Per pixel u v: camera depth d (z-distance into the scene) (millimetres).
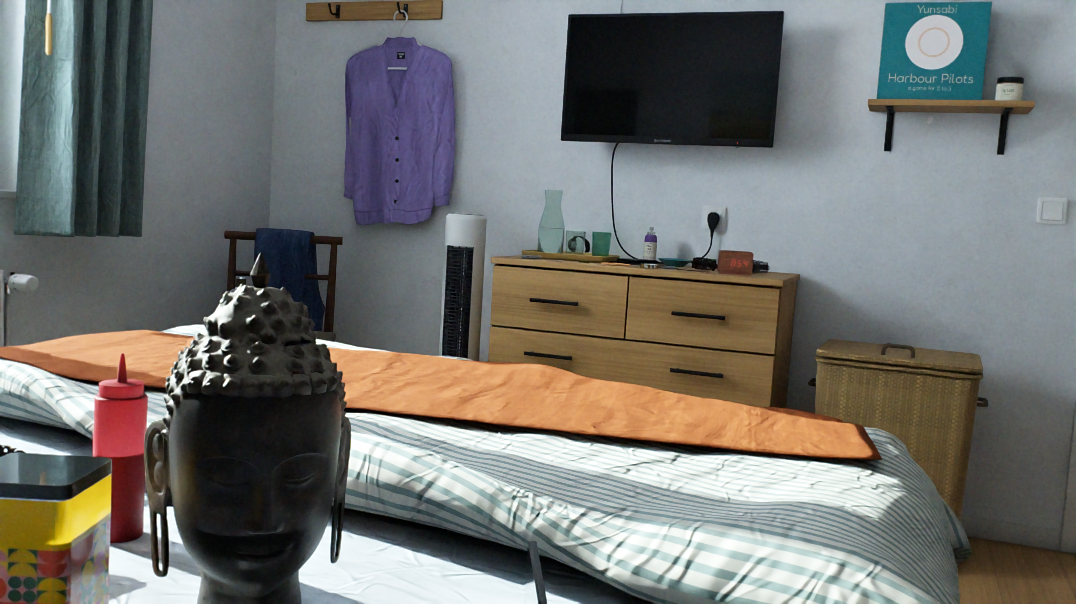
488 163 3671
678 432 1476
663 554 967
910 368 2762
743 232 3349
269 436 847
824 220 3251
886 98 3042
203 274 3691
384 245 3854
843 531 1021
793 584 908
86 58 2891
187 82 3520
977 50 2954
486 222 3437
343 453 981
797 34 3243
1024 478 3086
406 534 1174
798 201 3277
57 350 1870
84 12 2892
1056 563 2937
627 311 3037
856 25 3176
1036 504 3078
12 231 2892
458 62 3688
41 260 2997
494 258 3181
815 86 3233
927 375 2750
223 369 850
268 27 3923
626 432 1455
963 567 2850
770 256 3321
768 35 3124
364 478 1144
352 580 1024
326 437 886
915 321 3170
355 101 3780
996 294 3080
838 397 2851
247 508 848
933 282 3143
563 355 3122
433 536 1174
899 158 3155
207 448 843
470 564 1091
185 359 884
